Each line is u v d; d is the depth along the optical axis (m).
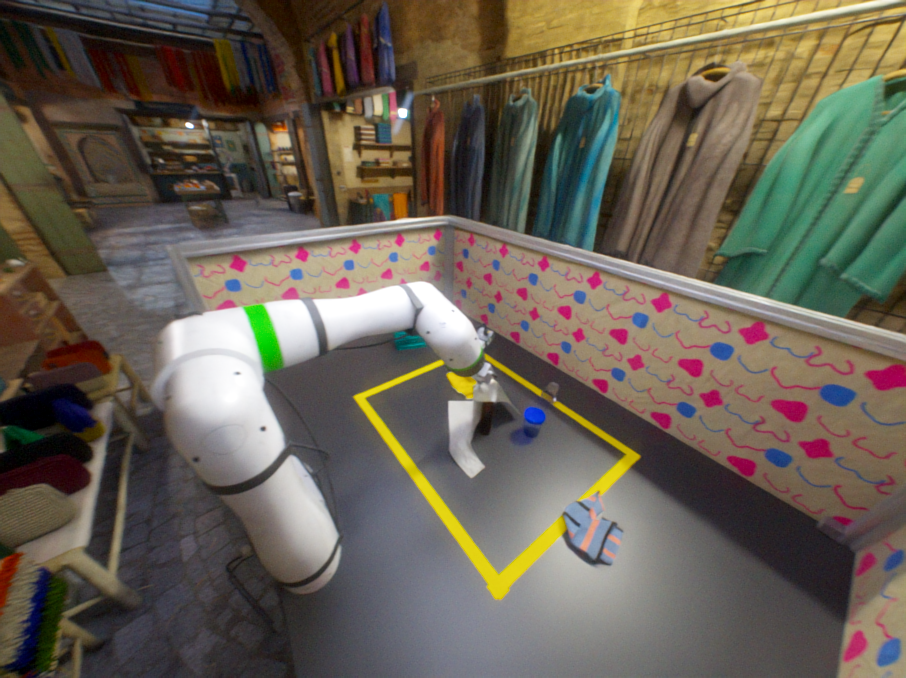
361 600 0.714
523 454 1.072
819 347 0.792
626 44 1.743
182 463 1.967
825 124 1.196
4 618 0.851
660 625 0.691
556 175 2.064
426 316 0.671
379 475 0.988
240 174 12.615
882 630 0.608
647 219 1.729
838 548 0.839
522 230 2.335
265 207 9.933
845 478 0.829
